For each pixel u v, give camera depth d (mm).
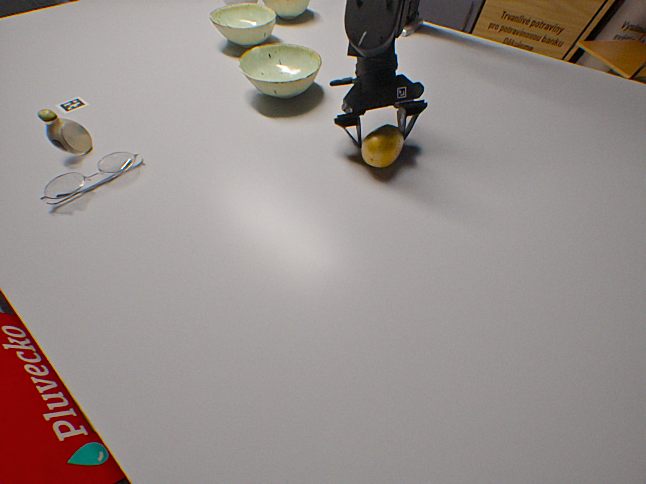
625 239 339
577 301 289
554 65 621
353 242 323
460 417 226
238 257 306
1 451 358
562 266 314
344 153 417
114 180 369
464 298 287
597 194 384
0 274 285
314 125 457
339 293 285
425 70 586
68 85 504
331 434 217
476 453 213
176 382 234
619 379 247
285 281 291
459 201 367
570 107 517
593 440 220
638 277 308
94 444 473
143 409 222
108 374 236
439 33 710
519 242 331
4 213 331
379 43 269
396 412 227
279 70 518
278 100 498
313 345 255
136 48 601
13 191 351
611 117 502
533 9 1377
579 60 1498
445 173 399
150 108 469
